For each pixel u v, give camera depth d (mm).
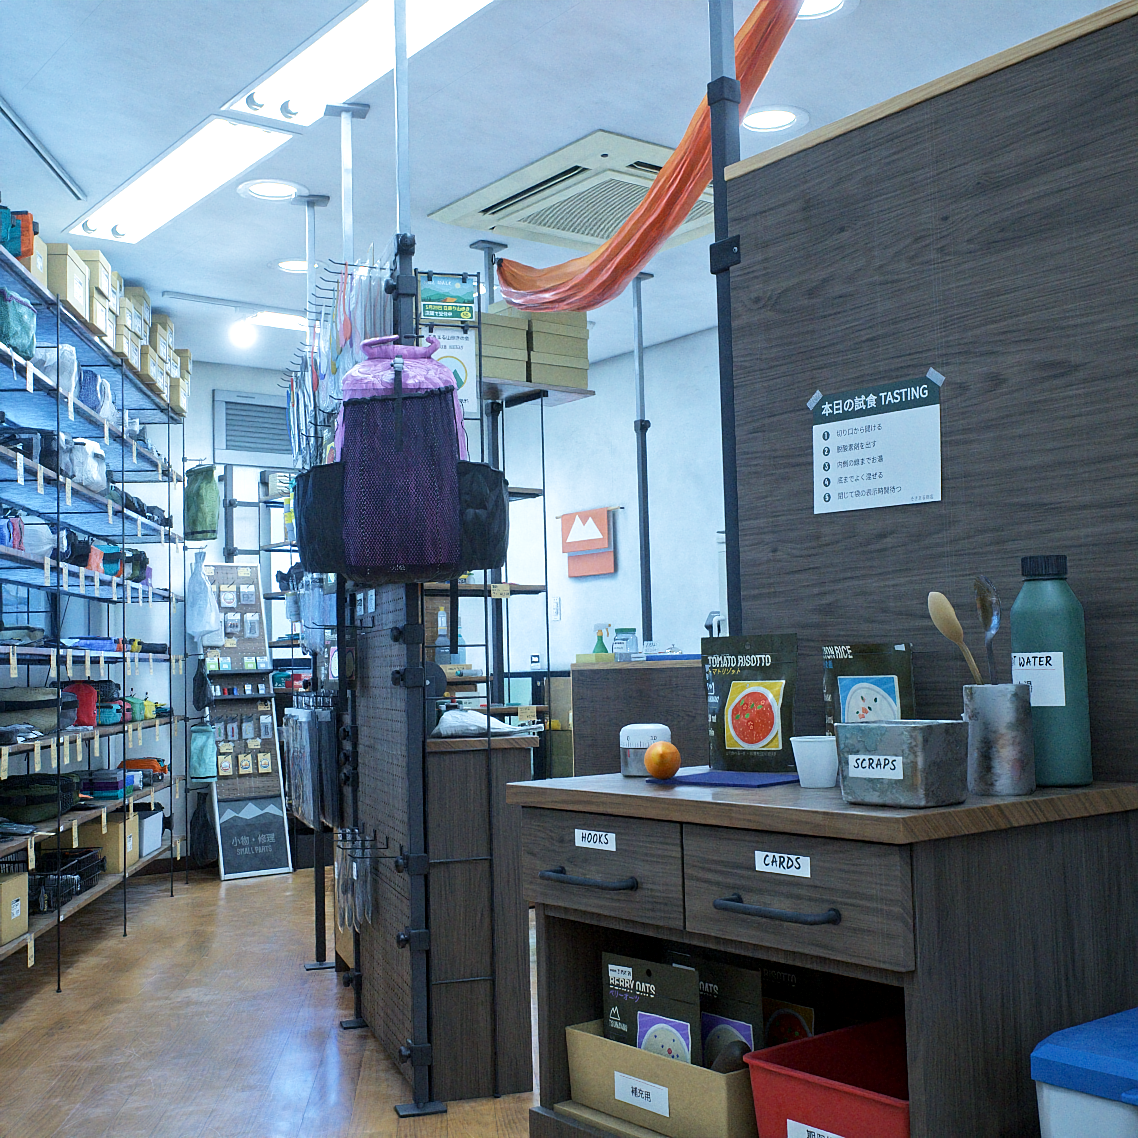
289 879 6488
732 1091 1461
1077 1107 1178
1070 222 1549
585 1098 1638
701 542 6718
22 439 4297
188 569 6995
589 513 7289
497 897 3159
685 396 6830
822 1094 1351
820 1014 1597
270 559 7267
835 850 1288
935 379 1687
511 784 1670
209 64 3661
